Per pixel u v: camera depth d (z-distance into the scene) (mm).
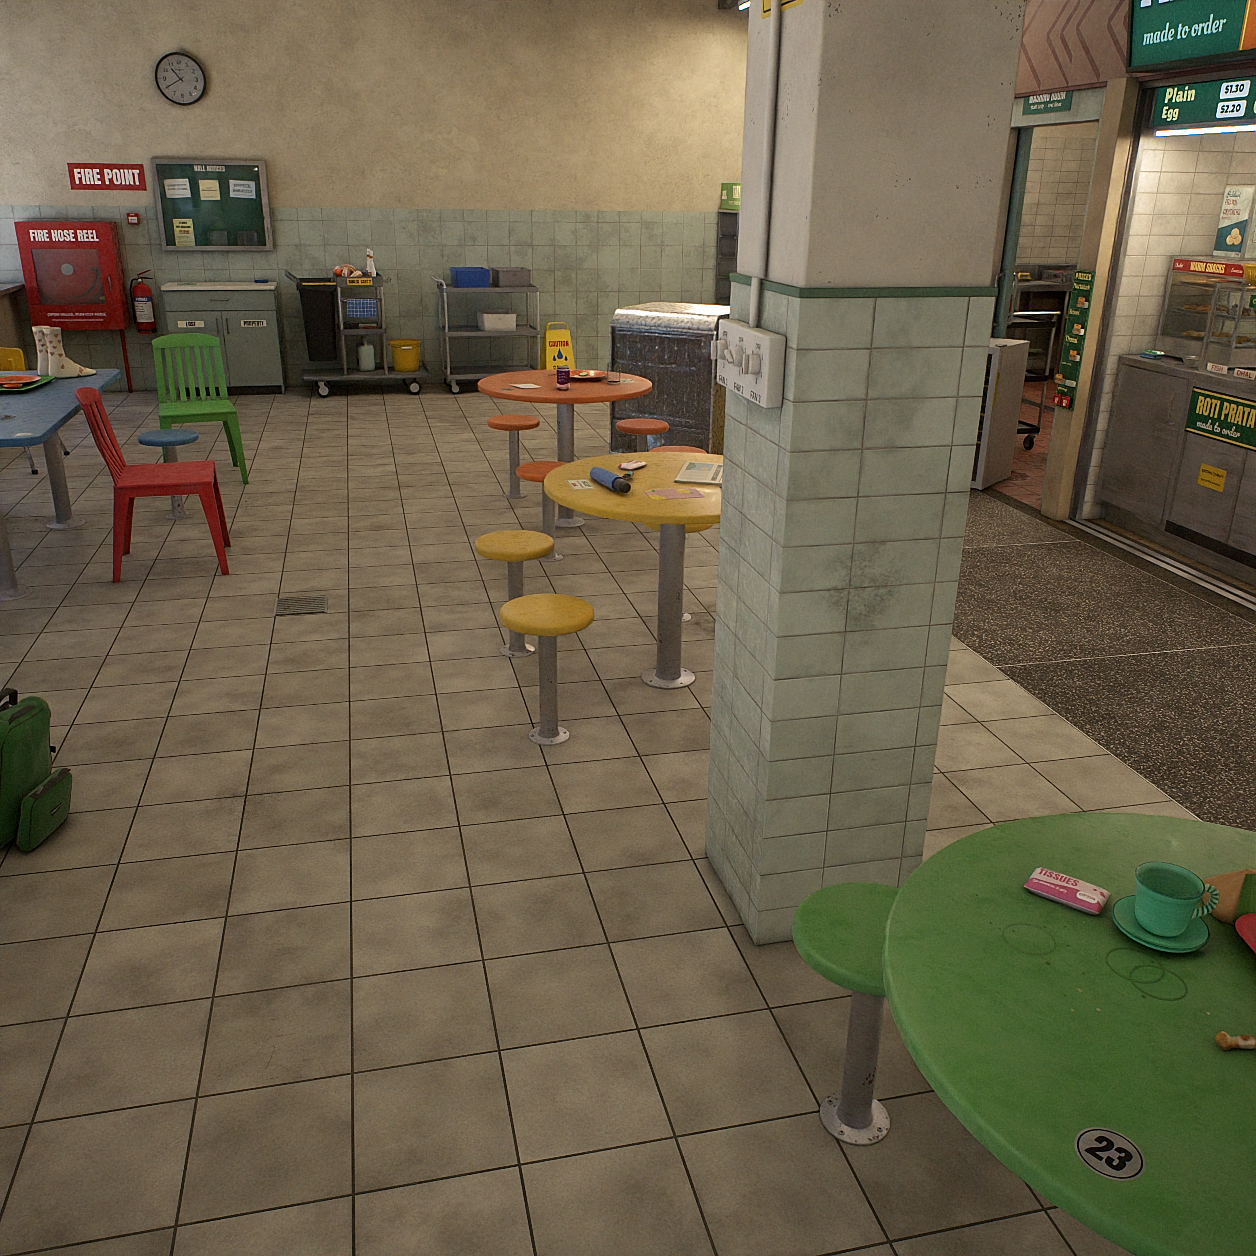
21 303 9159
